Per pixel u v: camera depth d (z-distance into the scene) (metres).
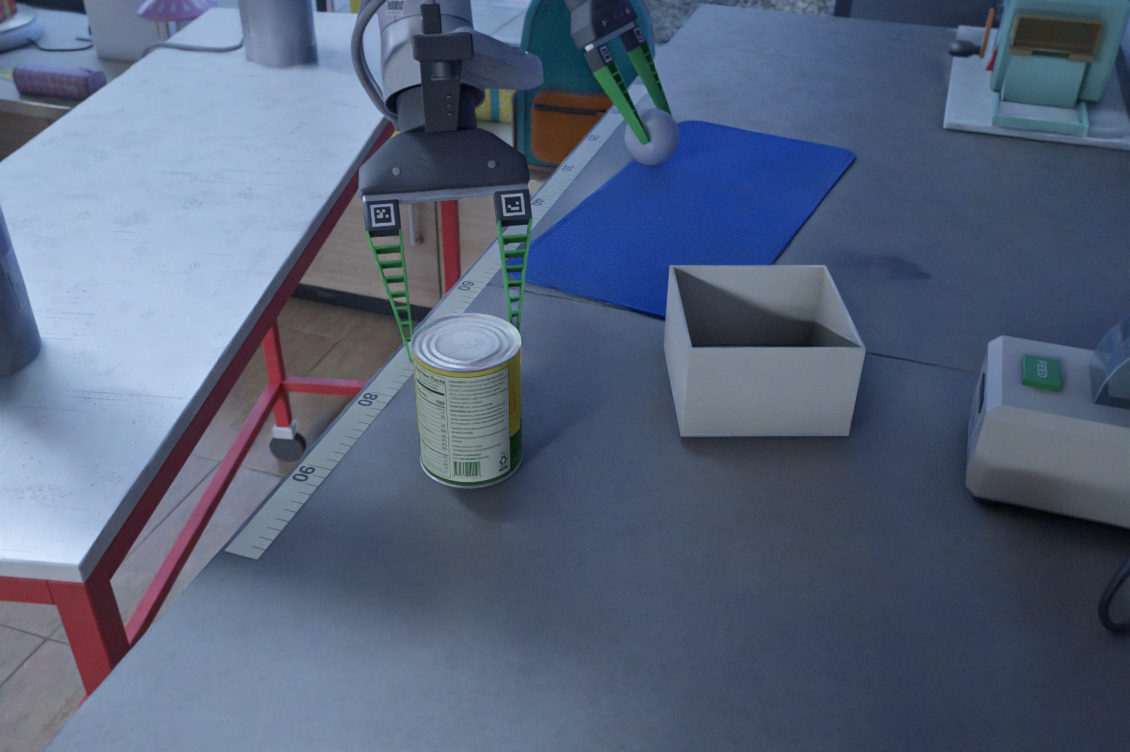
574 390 0.883
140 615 1.612
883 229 1.138
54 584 0.703
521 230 1.125
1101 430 0.709
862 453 0.818
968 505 0.770
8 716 1.706
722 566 0.715
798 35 1.709
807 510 0.763
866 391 0.887
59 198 1.145
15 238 1.067
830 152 1.305
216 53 1.556
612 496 0.773
